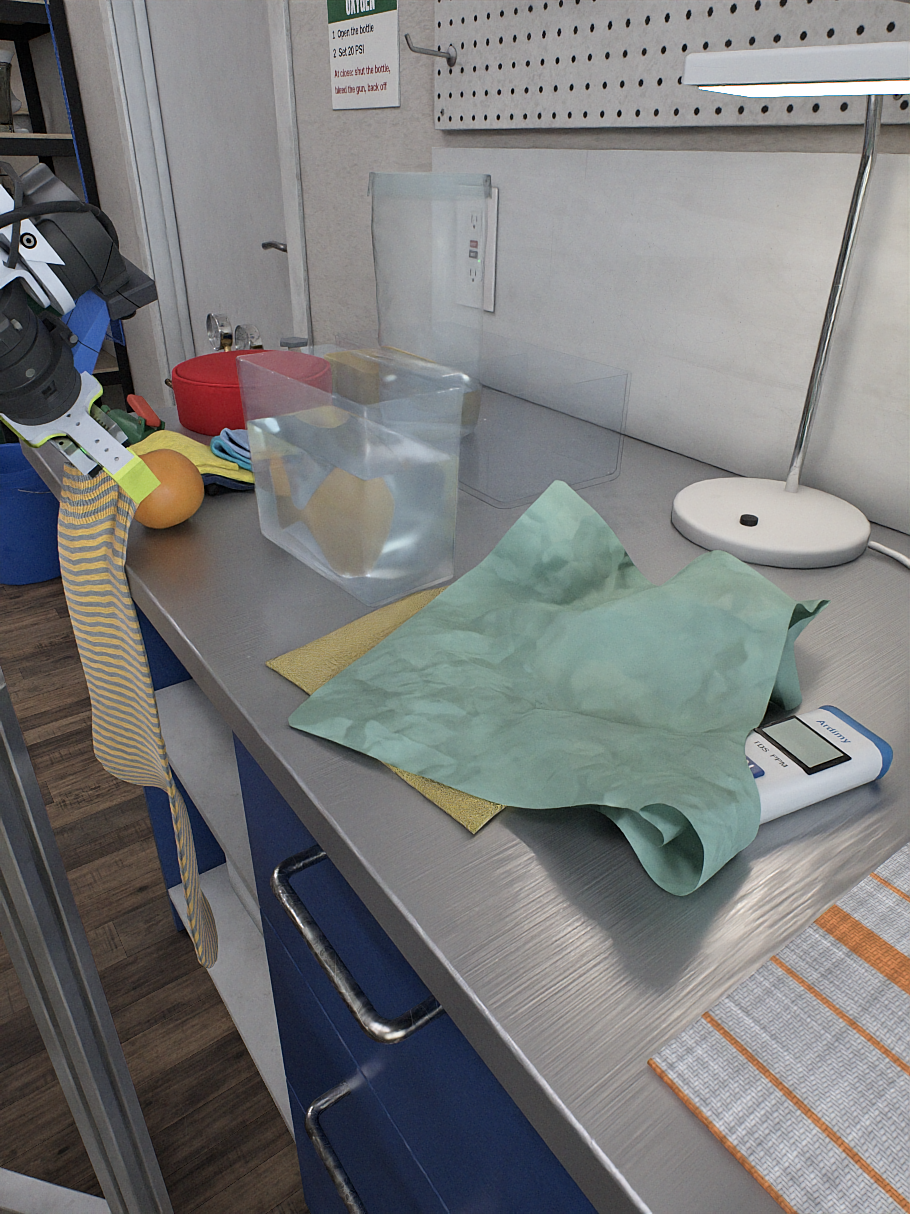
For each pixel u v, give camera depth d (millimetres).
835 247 707
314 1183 875
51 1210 911
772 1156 269
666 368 892
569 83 878
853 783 420
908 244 659
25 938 634
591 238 927
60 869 628
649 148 840
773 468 818
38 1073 1182
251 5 1563
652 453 912
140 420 858
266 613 582
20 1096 1153
